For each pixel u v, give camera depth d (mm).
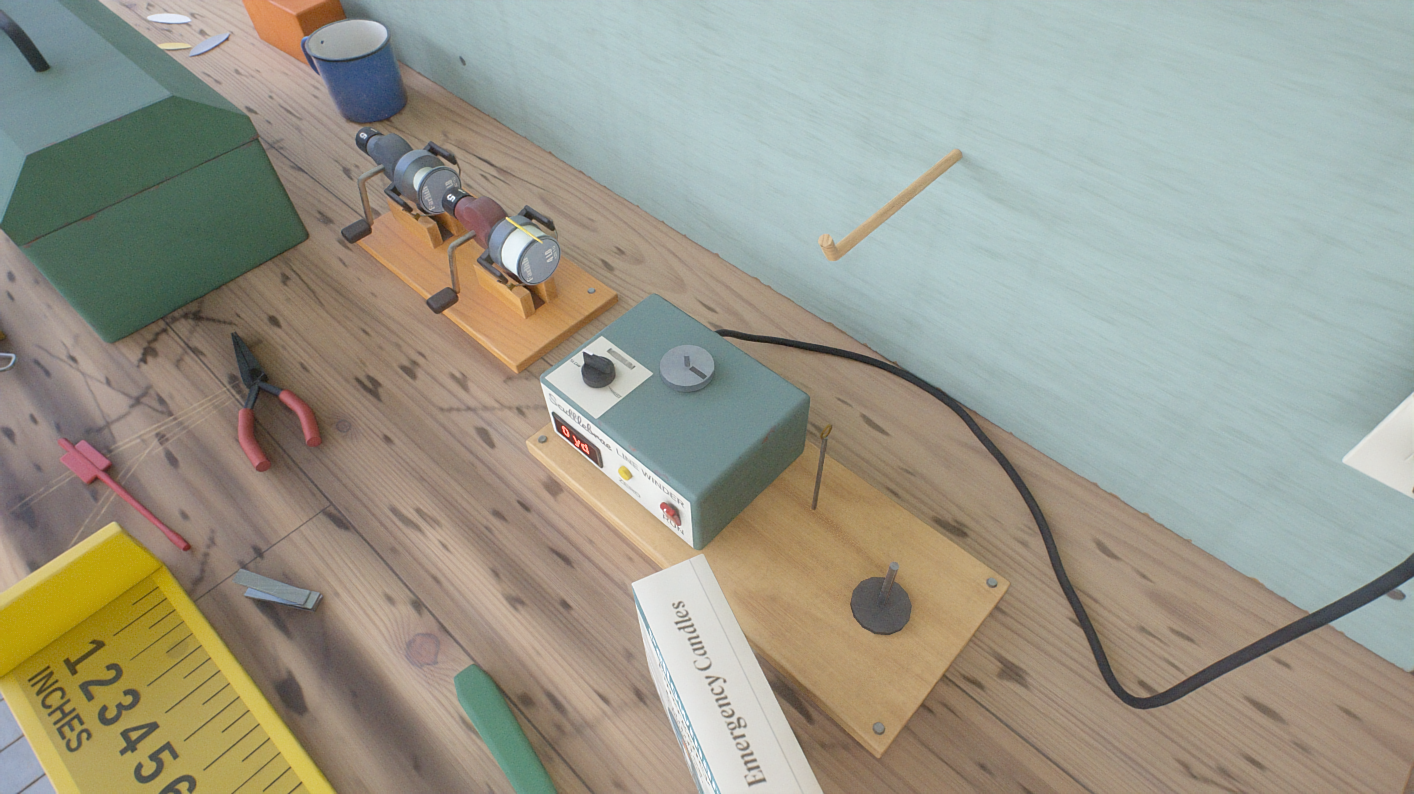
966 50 476
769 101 611
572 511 611
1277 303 438
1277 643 402
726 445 540
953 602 541
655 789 489
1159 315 490
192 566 590
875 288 651
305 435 648
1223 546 561
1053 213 499
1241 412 491
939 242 576
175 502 625
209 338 732
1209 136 412
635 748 504
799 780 364
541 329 713
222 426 669
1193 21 388
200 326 742
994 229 537
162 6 1128
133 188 673
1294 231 411
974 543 586
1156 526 591
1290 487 498
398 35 981
